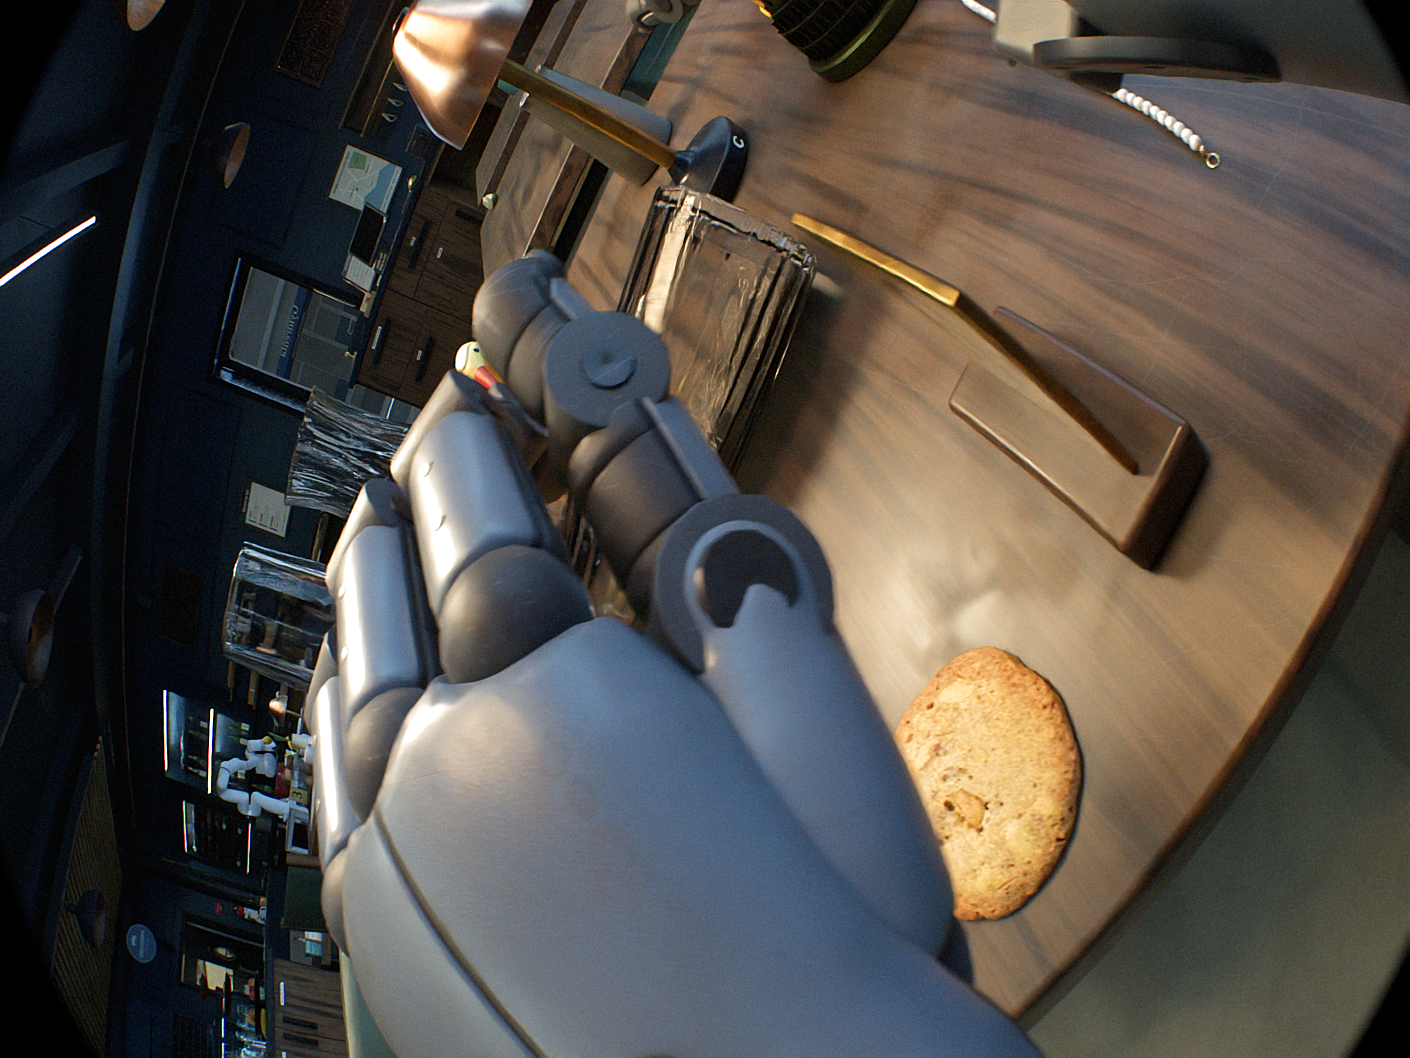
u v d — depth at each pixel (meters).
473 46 0.324
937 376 0.248
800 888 0.063
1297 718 0.606
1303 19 0.053
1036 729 0.175
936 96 0.282
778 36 0.441
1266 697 0.126
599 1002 0.059
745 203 0.411
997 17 0.117
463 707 0.070
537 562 0.078
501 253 1.143
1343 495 0.117
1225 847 0.642
